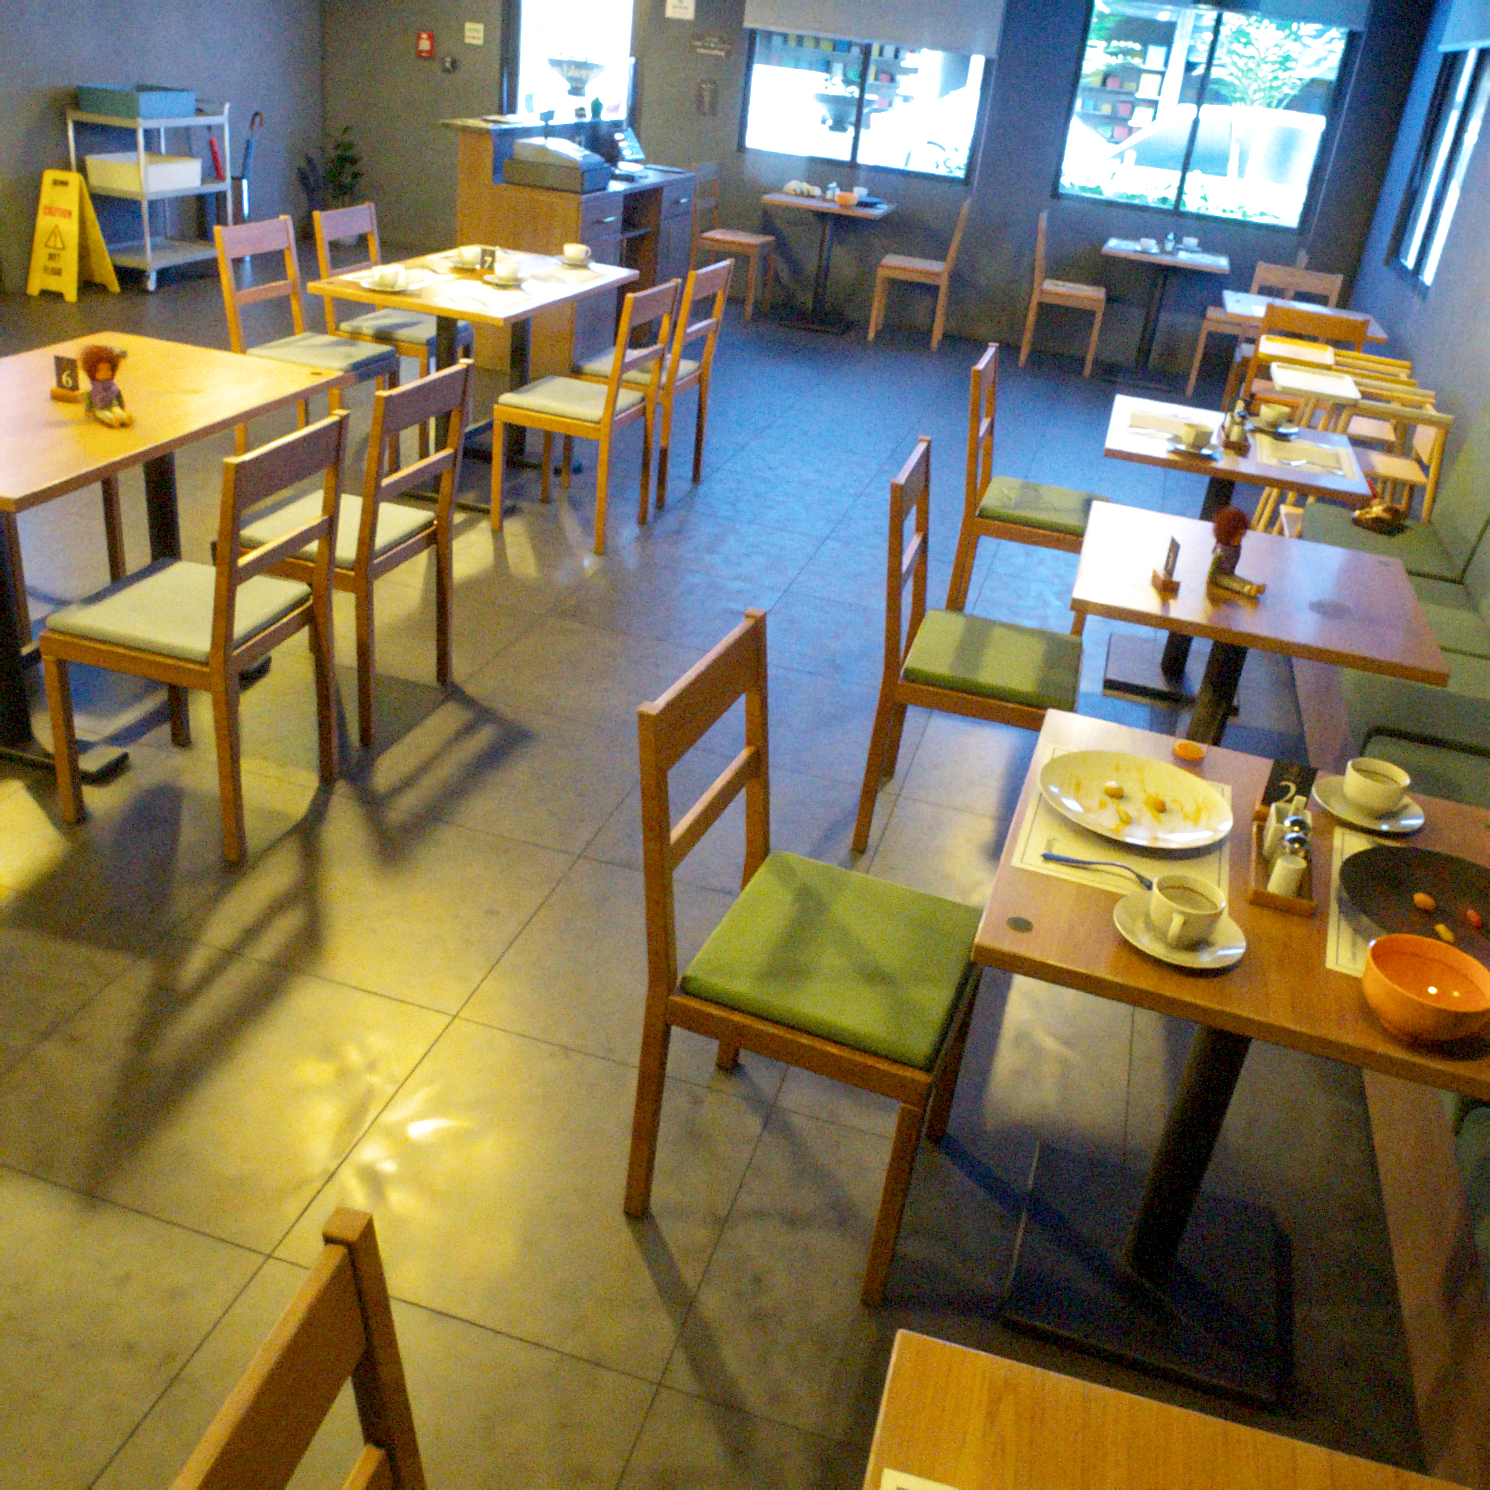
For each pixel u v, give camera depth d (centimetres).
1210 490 406.0
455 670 382.2
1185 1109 200.1
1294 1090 261.9
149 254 745.1
